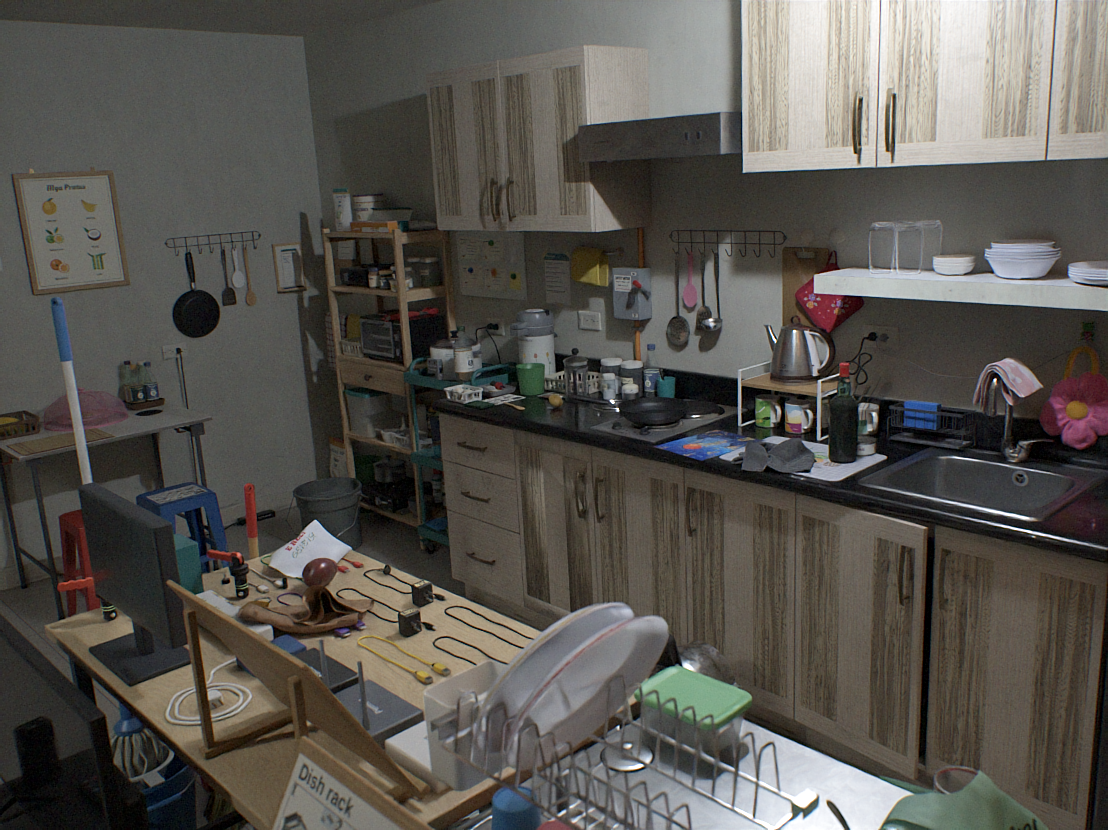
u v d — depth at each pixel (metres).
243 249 5.064
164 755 2.673
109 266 4.635
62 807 1.714
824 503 2.702
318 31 4.990
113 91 4.547
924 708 2.774
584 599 3.534
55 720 1.621
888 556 2.565
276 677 1.573
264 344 5.236
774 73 2.843
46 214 4.420
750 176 3.349
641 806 1.476
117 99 4.564
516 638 2.028
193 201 4.871
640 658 1.247
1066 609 2.293
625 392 3.730
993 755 2.503
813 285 3.220
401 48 4.571
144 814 1.554
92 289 4.606
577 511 3.417
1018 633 2.390
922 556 2.483
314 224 5.338
